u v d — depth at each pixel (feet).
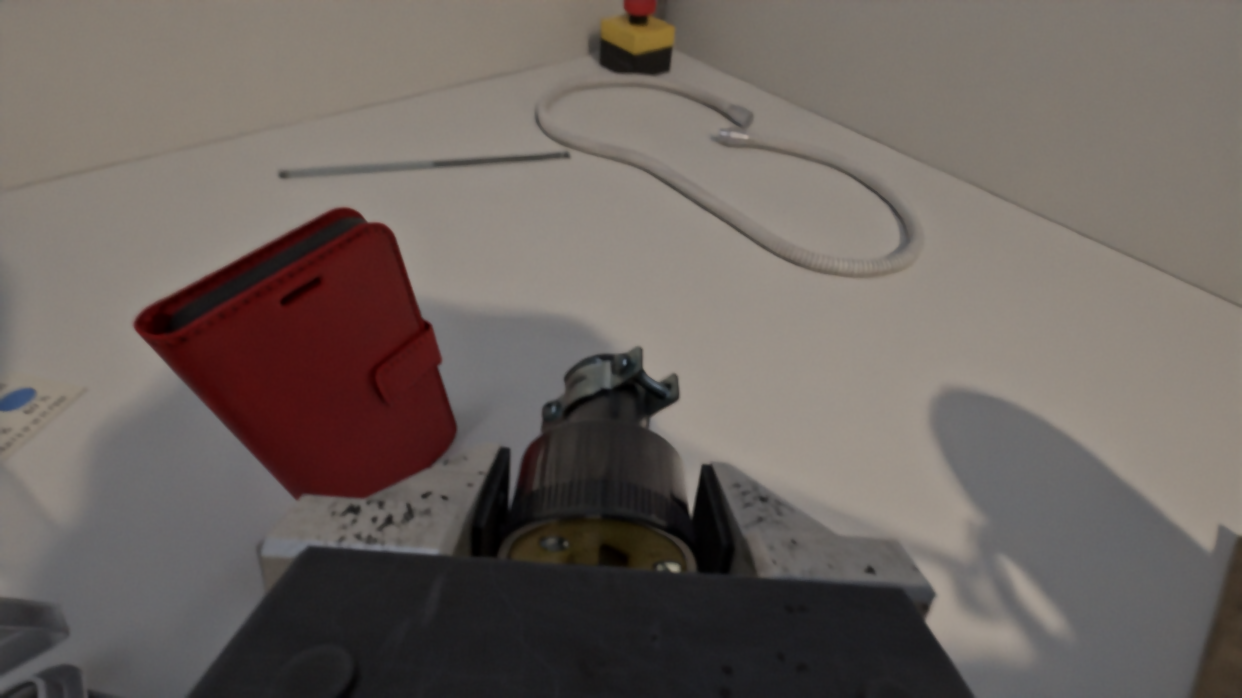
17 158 1.334
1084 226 1.538
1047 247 1.493
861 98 1.862
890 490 0.931
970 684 0.732
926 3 1.586
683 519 0.322
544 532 0.309
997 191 1.669
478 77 2.015
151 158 1.500
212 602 0.739
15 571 0.749
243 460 0.888
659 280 1.281
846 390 1.082
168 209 1.344
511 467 0.912
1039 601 0.816
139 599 0.736
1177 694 0.740
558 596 0.178
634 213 1.472
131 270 1.183
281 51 1.560
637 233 1.408
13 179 1.352
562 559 0.329
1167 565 0.870
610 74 2.039
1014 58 1.486
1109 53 1.336
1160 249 1.432
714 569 0.299
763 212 1.519
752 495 0.317
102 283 1.149
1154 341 1.249
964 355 1.174
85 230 1.267
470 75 1.989
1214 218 1.327
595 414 0.393
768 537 0.252
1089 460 1.003
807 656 0.166
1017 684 0.736
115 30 1.312
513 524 0.313
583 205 1.482
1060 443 1.026
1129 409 1.097
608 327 1.160
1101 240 1.522
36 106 1.302
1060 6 1.366
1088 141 1.445
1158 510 0.939
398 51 1.772
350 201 1.421
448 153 1.629
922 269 1.382
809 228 1.479
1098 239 1.527
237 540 0.799
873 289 1.312
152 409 0.944
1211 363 1.210
